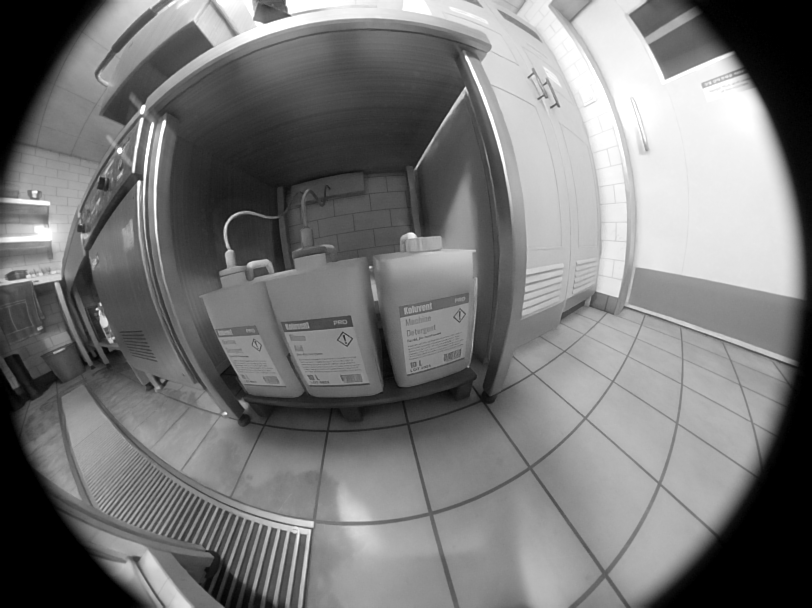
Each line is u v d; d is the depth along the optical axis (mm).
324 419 301
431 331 291
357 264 255
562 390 240
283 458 177
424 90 226
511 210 193
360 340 266
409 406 342
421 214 835
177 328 142
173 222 148
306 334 251
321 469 174
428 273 265
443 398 350
